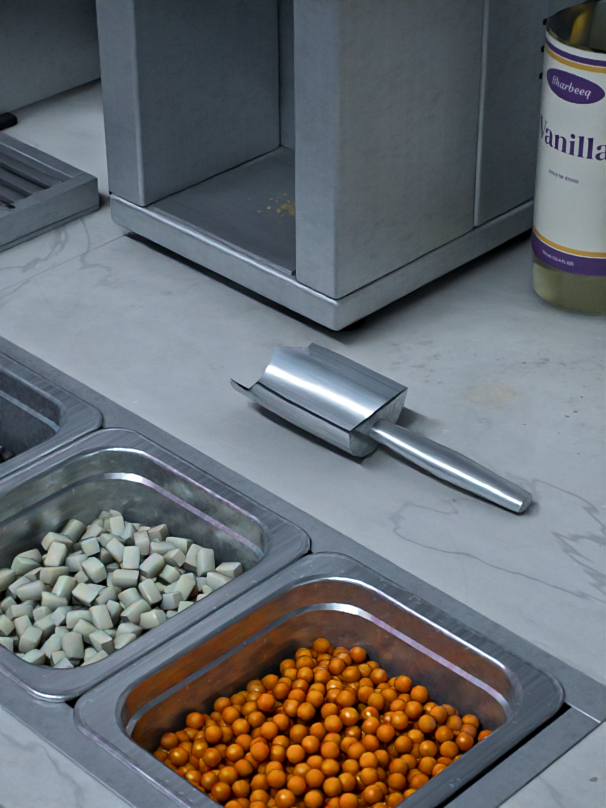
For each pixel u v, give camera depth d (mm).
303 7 1040
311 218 1105
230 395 1099
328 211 1092
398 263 1149
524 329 1159
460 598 943
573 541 981
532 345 1143
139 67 1171
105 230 1270
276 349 1091
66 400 1088
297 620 955
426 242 1161
